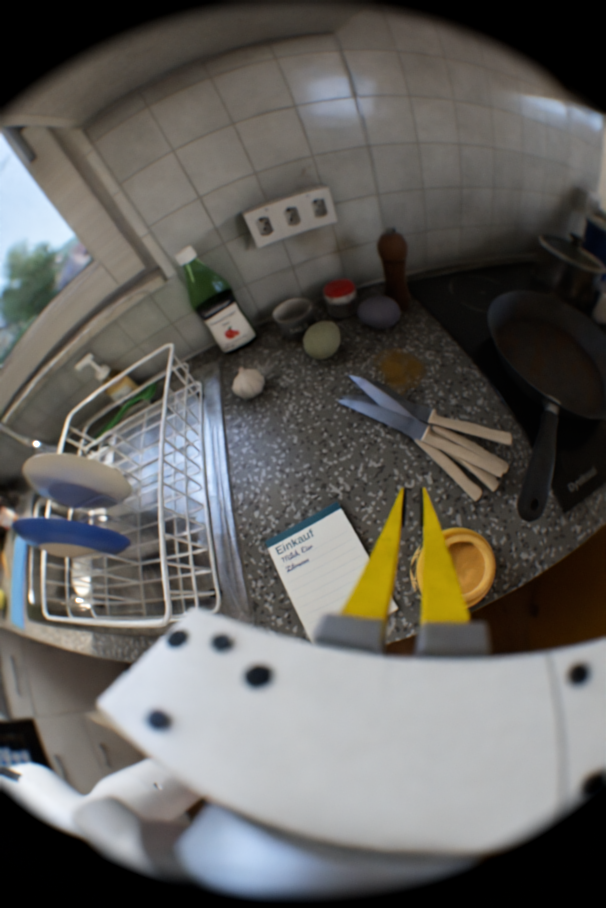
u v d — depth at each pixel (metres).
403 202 0.352
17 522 0.202
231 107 0.166
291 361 0.465
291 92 0.156
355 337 0.449
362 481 0.334
